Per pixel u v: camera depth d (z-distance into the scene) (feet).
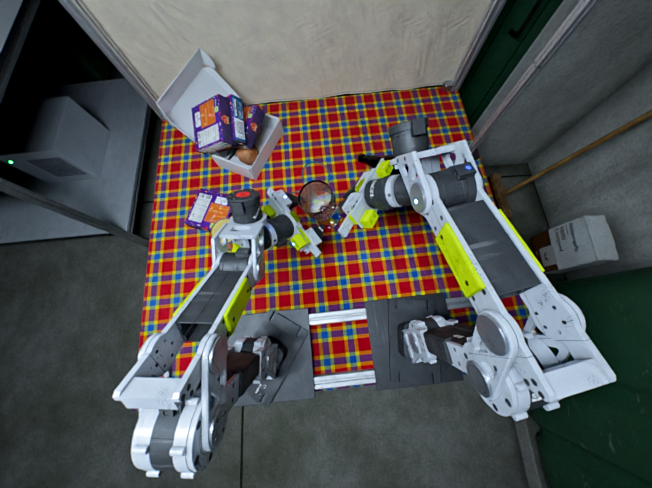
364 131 2.892
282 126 2.832
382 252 2.478
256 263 1.376
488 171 5.467
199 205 2.528
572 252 4.091
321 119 2.952
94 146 4.667
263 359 1.519
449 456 4.006
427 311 2.164
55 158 4.102
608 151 3.883
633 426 1.819
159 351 0.900
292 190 2.692
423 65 2.779
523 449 3.114
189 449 0.791
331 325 2.292
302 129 2.916
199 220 2.481
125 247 5.130
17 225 4.498
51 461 4.081
